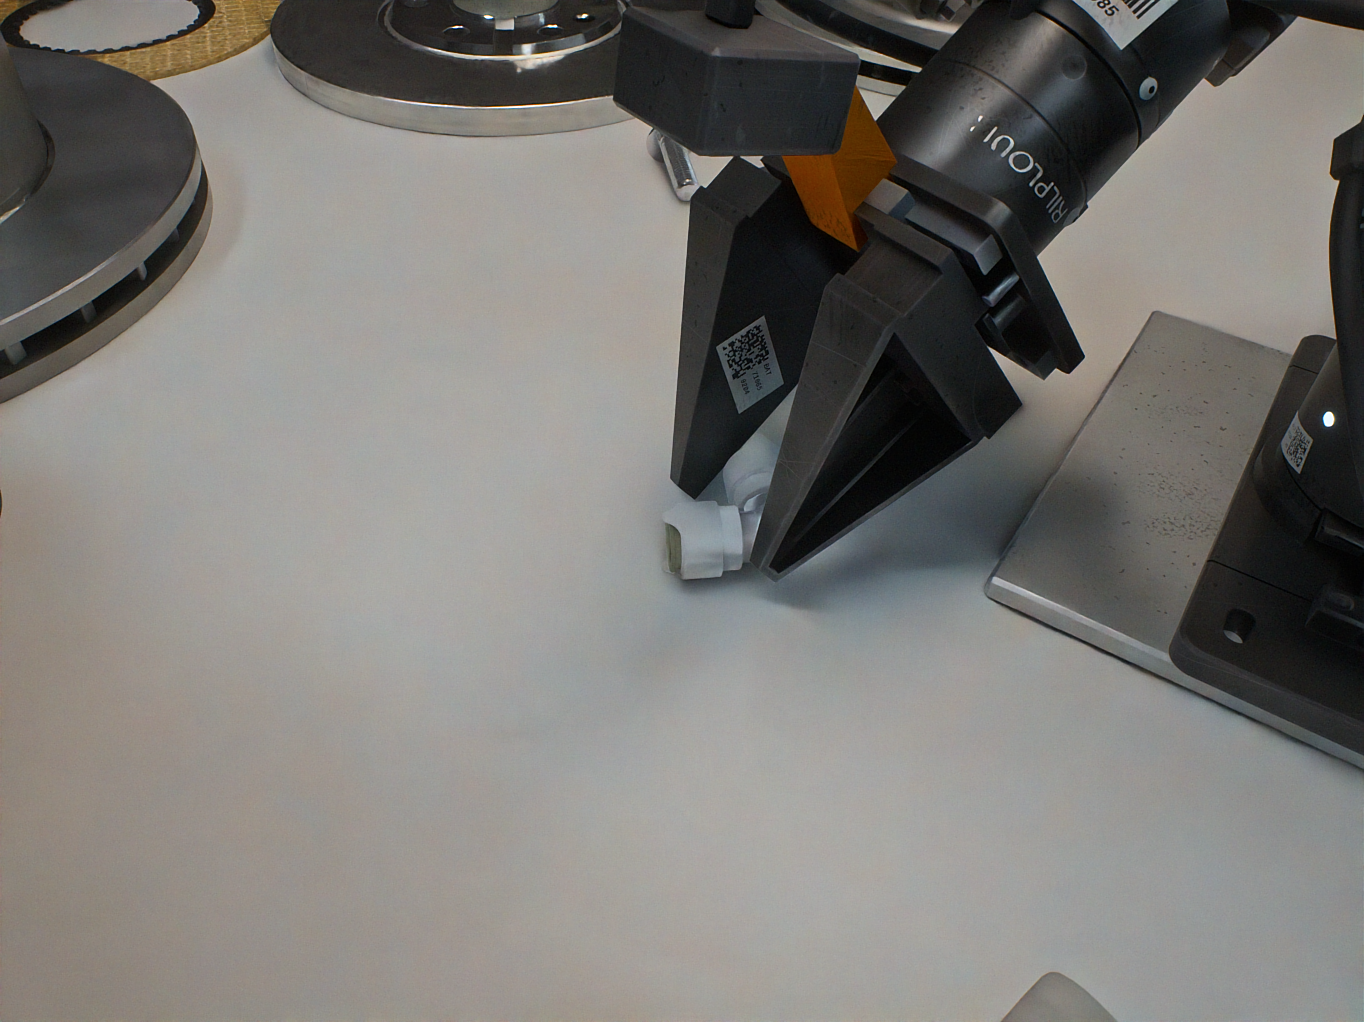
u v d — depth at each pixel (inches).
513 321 17.20
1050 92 10.94
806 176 11.13
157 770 11.08
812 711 11.82
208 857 10.40
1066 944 9.98
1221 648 11.62
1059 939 10.01
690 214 12.65
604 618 12.72
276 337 16.72
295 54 23.33
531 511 14.02
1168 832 10.85
